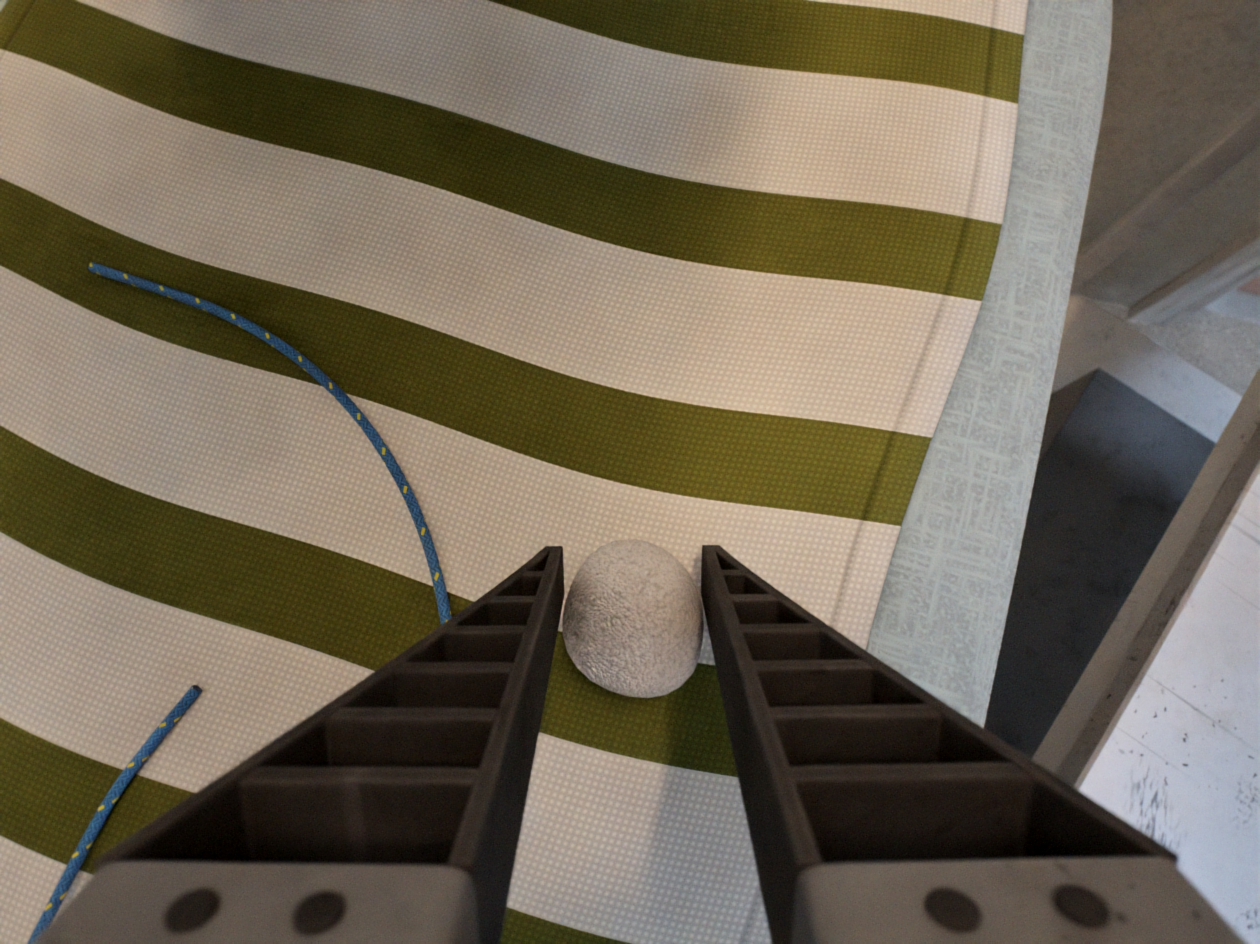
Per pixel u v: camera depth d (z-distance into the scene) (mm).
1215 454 319
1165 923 62
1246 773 260
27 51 213
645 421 182
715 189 195
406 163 200
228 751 169
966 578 172
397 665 110
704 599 160
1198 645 270
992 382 182
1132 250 969
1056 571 714
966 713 167
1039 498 729
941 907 64
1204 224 880
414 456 183
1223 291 971
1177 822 257
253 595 177
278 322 192
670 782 164
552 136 200
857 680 109
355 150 202
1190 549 290
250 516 181
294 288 194
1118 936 61
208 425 186
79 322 194
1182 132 762
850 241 190
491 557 177
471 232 195
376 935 62
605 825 163
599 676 147
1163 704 266
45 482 185
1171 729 264
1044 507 727
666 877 160
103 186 203
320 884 68
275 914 64
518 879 161
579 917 159
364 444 184
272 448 184
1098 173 857
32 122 208
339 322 191
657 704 168
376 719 96
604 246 193
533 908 160
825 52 203
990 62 199
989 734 91
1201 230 892
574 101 202
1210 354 1082
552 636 142
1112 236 760
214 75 209
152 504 183
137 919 64
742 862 160
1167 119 753
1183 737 263
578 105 202
